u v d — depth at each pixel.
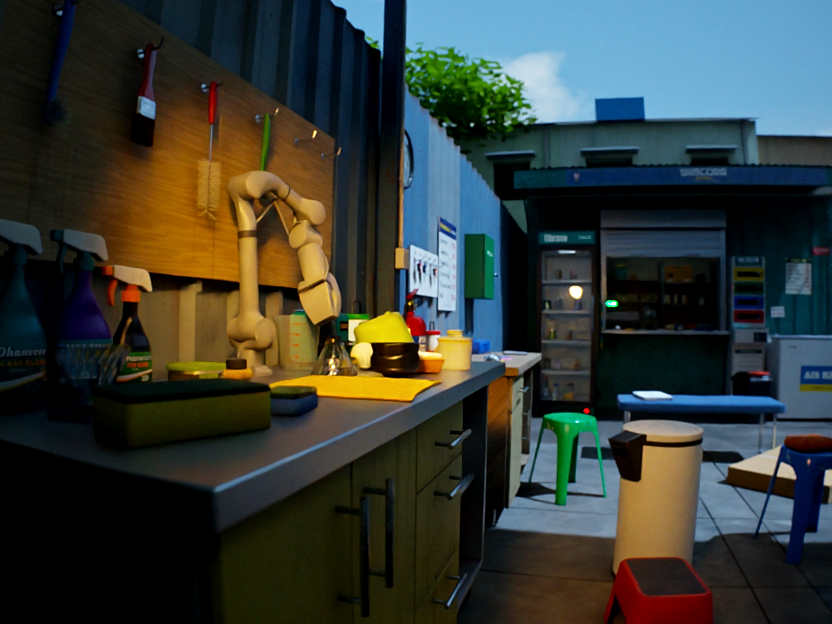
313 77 1.825
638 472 1.864
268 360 1.626
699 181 4.940
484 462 1.812
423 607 1.079
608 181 5.217
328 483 0.678
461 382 1.236
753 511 2.570
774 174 4.707
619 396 4.064
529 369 3.546
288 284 1.667
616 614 1.681
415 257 2.847
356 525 0.759
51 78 0.812
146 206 1.098
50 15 0.818
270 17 1.575
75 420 0.653
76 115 0.905
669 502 1.814
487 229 4.892
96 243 0.816
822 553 1.952
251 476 0.471
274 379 1.225
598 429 4.932
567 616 1.692
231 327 1.313
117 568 0.497
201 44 1.274
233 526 0.489
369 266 2.355
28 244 0.706
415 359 1.321
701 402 3.622
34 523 0.540
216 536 0.470
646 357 5.961
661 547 1.815
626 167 5.163
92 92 0.935
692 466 1.825
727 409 3.531
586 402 5.563
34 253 0.724
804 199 5.402
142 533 0.484
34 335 0.705
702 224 5.618
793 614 1.523
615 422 5.263
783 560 1.945
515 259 6.690
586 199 6.182
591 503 2.869
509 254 6.156
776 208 5.505
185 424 0.582
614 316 6.231
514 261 6.520
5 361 0.660
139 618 0.489
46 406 0.737
